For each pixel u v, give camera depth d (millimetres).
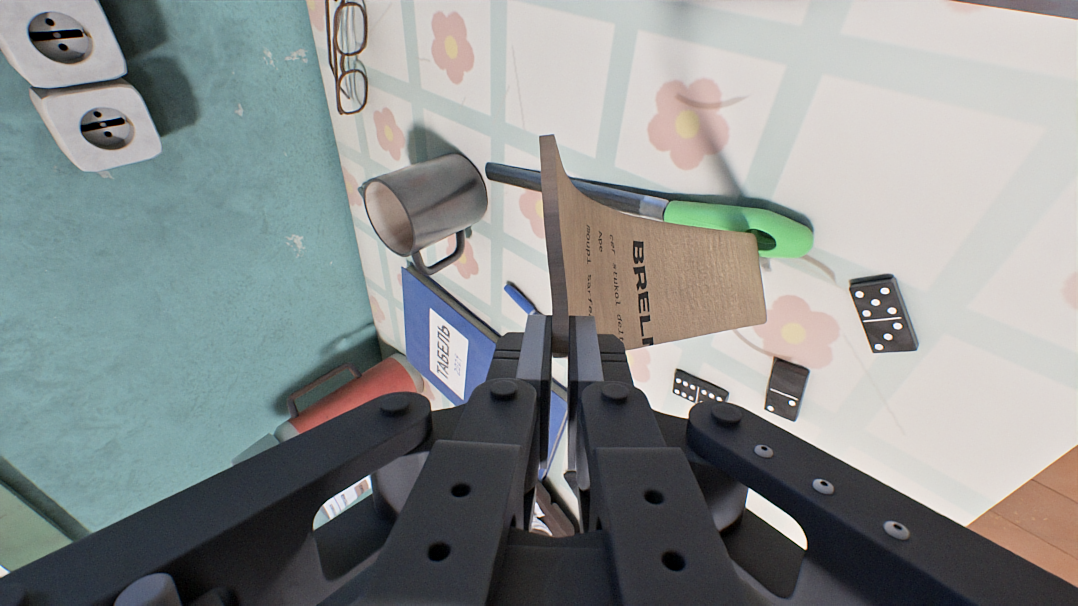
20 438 549
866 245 289
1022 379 268
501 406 85
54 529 611
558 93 383
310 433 78
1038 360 260
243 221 625
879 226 280
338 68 571
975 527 1098
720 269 271
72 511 632
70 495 621
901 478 343
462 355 666
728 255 280
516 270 525
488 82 426
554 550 59
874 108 256
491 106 438
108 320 561
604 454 66
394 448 78
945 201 254
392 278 739
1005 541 1069
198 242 596
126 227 532
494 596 51
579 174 407
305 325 776
